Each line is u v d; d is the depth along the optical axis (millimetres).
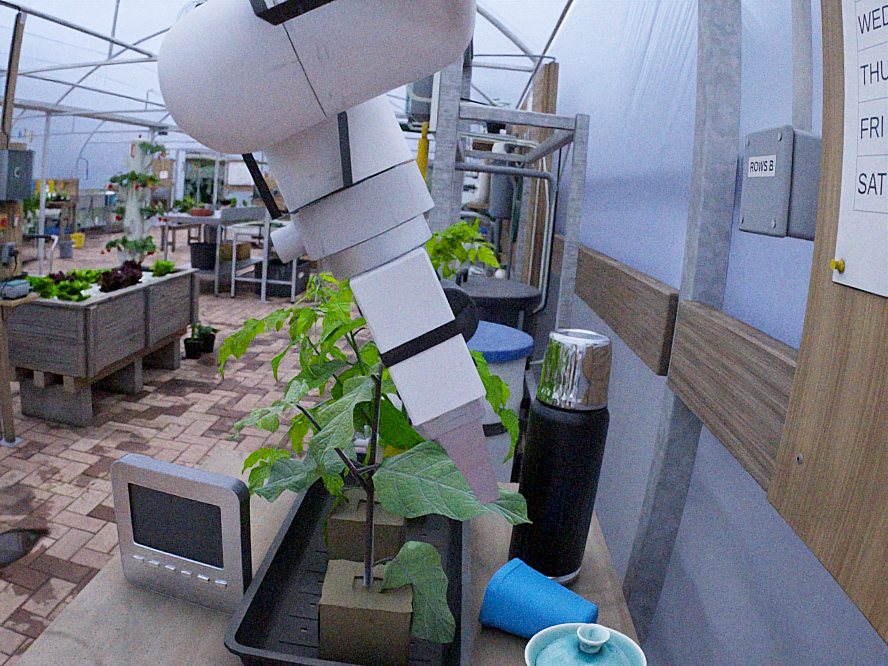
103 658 478
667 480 857
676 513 865
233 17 245
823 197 419
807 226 476
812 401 419
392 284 344
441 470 504
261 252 11828
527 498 675
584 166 1134
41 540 2038
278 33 246
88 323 2949
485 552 753
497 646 574
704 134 772
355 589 531
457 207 2301
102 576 602
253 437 3318
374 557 655
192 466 2884
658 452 874
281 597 617
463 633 525
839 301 392
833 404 388
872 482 324
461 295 368
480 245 4295
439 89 1124
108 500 2438
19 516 2161
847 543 339
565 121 1122
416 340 349
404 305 346
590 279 1447
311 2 227
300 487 512
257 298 7226
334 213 338
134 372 3700
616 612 633
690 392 733
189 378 4175
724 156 772
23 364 2988
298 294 7670
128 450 2948
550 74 2256
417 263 343
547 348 662
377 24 250
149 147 4850
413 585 545
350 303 7379
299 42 248
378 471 498
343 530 651
